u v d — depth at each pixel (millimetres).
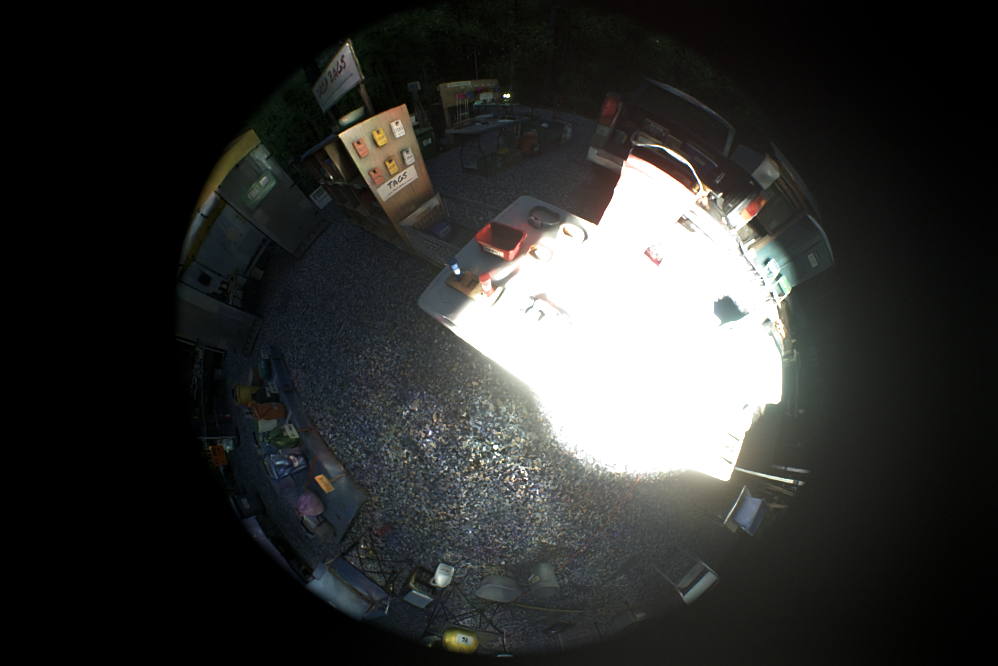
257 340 1203
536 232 658
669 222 330
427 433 1060
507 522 832
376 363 1206
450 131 1325
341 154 502
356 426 1031
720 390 439
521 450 1035
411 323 1310
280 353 1155
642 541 626
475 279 561
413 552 637
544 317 506
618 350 510
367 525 685
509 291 571
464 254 620
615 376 485
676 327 487
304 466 657
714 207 854
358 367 1186
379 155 537
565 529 785
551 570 558
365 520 703
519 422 1097
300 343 1234
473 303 558
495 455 1021
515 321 501
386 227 1206
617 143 982
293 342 1234
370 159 514
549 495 906
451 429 1079
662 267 520
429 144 2119
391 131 478
